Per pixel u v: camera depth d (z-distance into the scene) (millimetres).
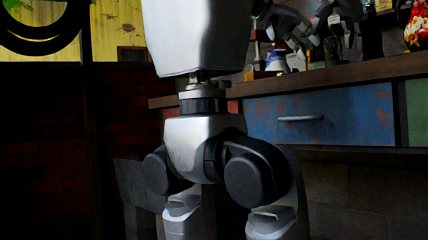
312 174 1827
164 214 877
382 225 1533
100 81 2590
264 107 1096
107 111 2608
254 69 1612
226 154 696
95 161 2495
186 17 690
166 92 2832
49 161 2413
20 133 2332
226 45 702
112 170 2617
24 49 2170
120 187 2492
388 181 1502
